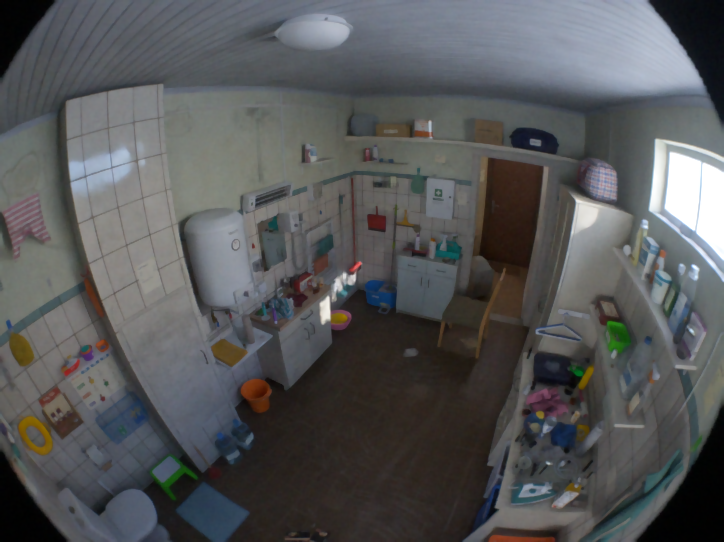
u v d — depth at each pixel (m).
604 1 0.266
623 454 0.743
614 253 1.416
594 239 1.468
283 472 2.023
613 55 0.568
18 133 0.652
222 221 1.760
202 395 1.906
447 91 2.726
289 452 2.211
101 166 1.069
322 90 2.840
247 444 2.154
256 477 1.953
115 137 1.094
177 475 1.675
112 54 0.603
